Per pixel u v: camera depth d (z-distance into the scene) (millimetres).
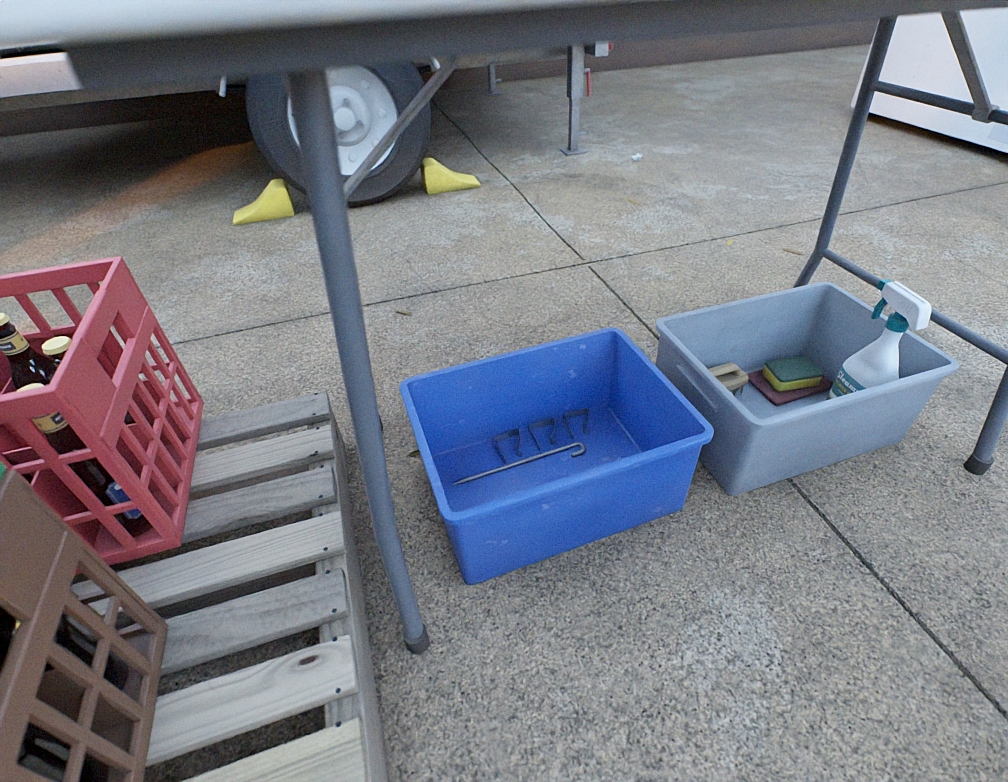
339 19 215
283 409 885
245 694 552
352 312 420
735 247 1570
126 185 2131
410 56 275
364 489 925
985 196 1805
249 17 203
